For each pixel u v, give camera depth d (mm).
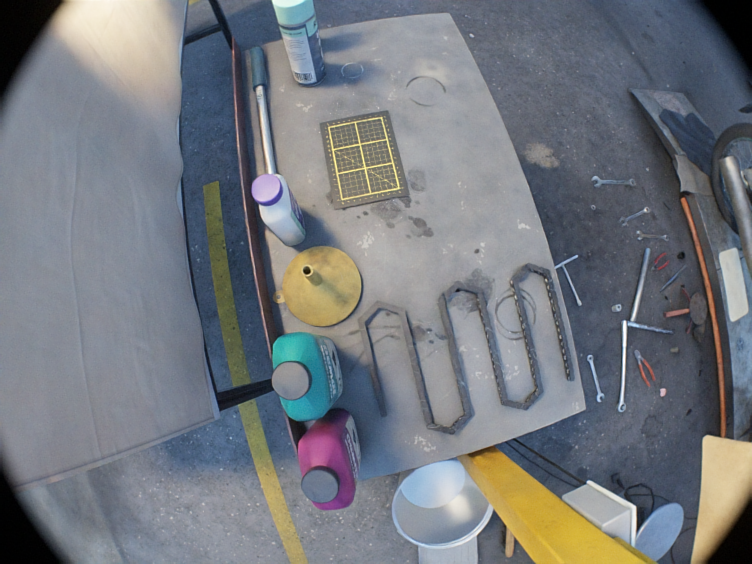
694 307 1343
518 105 1647
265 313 589
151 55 587
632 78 1718
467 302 643
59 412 253
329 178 672
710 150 1487
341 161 677
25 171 247
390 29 736
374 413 614
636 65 1742
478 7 1762
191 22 1749
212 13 1757
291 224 560
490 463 623
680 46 1824
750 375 1296
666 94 1678
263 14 1742
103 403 335
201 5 1776
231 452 1394
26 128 242
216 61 1685
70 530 1260
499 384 609
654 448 1395
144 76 567
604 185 1591
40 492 1285
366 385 621
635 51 1766
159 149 616
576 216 1563
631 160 1620
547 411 615
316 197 669
